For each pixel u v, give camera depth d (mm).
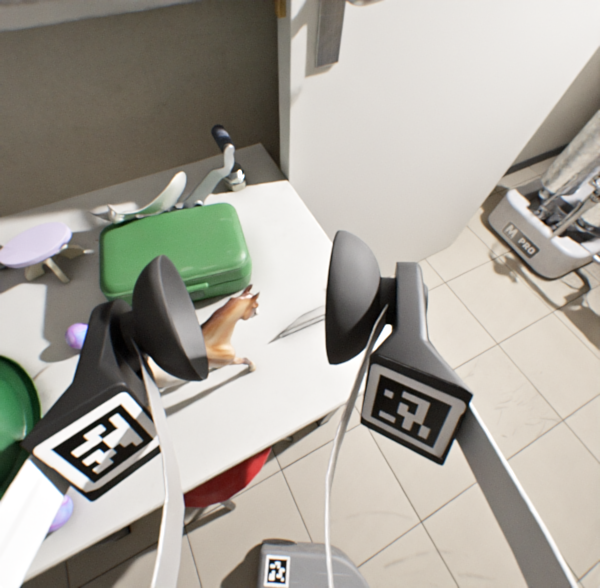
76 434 61
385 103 584
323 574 769
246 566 899
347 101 538
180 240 442
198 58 632
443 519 968
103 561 894
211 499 595
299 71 454
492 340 1268
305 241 543
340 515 965
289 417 401
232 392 414
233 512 960
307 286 498
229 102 731
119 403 65
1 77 523
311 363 437
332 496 988
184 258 427
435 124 708
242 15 609
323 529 946
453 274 1421
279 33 431
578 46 745
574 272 1448
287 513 963
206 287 432
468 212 1258
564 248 1276
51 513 62
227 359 339
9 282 485
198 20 584
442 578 899
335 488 999
